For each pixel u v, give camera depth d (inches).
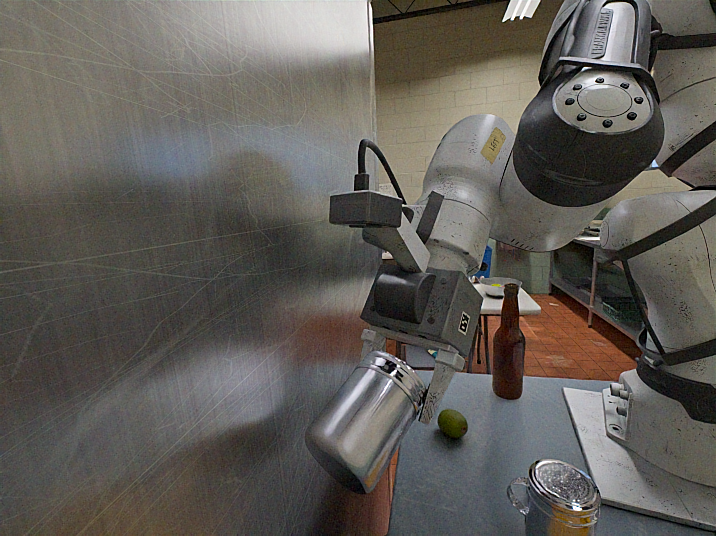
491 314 82.24
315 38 13.16
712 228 15.24
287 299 10.41
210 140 6.86
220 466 7.08
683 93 17.37
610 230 17.71
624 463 18.66
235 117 7.74
